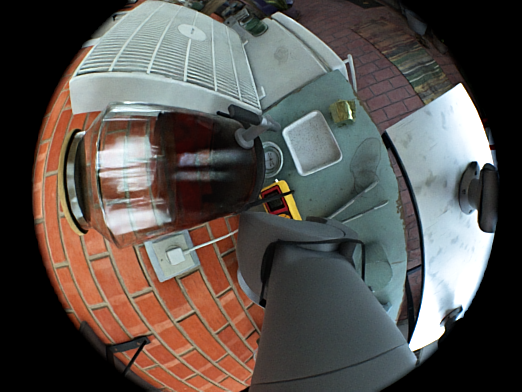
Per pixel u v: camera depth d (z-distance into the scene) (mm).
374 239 253
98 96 84
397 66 504
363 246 75
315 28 788
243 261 140
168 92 190
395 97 634
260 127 166
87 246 115
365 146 245
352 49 694
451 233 114
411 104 560
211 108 299
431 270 143
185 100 235
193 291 280
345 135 266
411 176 188
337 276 56
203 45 227
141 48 101
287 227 102
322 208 323
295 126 327
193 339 204
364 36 549
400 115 653
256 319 373
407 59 398
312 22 768
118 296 131
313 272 63
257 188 235
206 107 288
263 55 359
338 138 277
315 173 321
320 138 297
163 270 233
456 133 84
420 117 147
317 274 60
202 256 339
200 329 236
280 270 81
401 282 201
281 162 344
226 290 352
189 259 291
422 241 180
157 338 142
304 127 314
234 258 414
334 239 86
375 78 684
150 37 104
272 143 350
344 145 272
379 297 236
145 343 102
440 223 141
